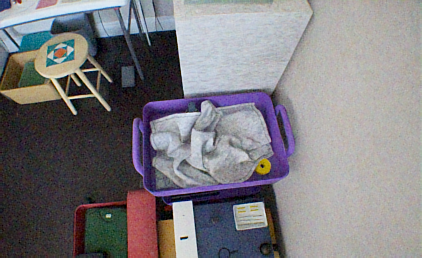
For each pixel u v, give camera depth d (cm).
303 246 66.1
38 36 162.6
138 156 57.3
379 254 35.0
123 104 156.5
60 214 126.8
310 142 57.8
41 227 123.4
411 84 27.3
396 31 28.2
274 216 91.5
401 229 30.4
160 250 83.7
